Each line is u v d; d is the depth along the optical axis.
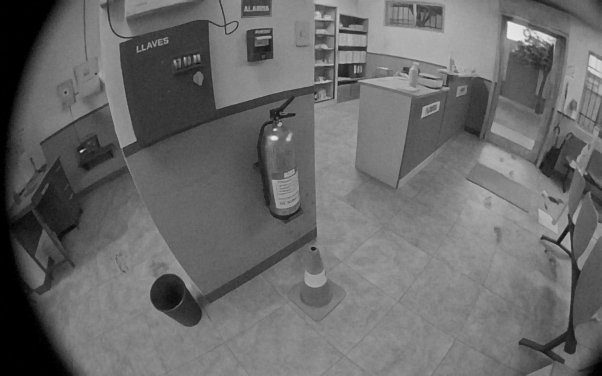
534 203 1.888
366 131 2.122
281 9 0.741
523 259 1.305
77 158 1.560
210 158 0.832
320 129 3.268
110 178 2.089
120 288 0.989
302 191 1.324
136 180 0.613
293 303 1.186
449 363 0.799
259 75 0.834
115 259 1.180
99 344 0.555
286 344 0.962
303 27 0.846
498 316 0.970
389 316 1.111
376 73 4.089
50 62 0.748
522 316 0.906
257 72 0.821
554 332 0.687
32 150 0.786
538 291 1.020
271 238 1.293
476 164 2.559
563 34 1.381
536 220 1.658
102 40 0.320
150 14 0.406
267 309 1.137
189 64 0.538
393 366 0.845
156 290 0.881
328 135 3.096
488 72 2.801
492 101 2.966
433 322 1.043
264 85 0.872
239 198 1.019
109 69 0.389
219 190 0.921
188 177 0.786
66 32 0.766
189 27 0.481
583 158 1.110
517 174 2.410
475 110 3.274
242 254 1.169
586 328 0.359
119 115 0.484
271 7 0.705
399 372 0.810
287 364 0.861
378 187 2.144
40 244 0.687
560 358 0.480
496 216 1.765
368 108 1.996
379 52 4.164
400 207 1.910
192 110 0.624
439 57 3.337
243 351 0.891
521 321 0.878
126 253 1.265
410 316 1.098
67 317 0.539
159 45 0.441
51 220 0.945
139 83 0.447
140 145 0.526
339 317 1.119
